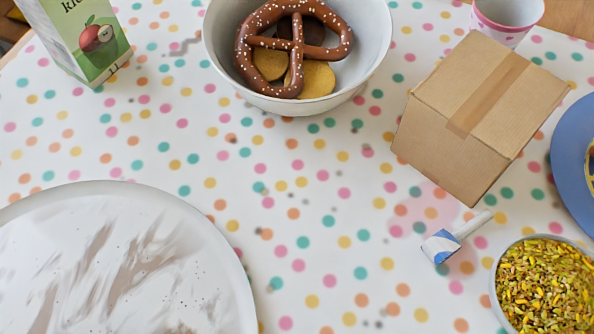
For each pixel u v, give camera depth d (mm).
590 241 472
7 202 507
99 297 446
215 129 543
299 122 545
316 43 564
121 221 481
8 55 602
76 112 559
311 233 483
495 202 494
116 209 487
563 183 488
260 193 505
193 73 581
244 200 502
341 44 550
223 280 451
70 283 453
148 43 605
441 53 586
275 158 524
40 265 462
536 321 409
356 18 564
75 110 560
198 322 434
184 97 565
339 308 448
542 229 479
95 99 567
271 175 514
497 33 510
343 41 552
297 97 534
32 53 596
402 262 467
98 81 567
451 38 596
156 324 434
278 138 536
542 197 495
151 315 438
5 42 1062
